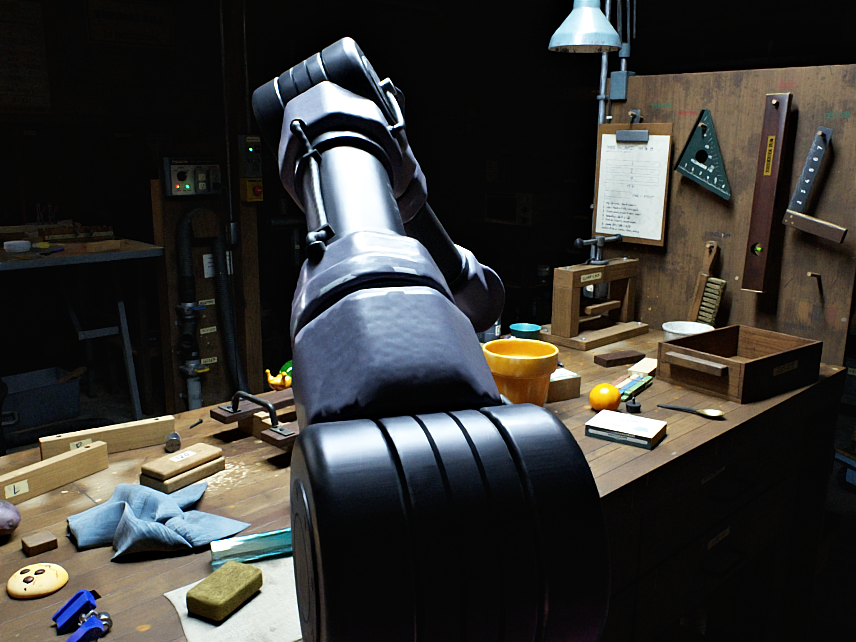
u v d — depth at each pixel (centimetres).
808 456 193.6
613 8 514.7
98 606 85.9
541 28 557.9
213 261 371.1
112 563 94.6
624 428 135.8
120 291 381.0
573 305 196.1
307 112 60.3
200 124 566.6
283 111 63.8
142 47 528.3
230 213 367.4
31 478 110.7
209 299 373.1
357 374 37.8
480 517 31.6
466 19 606.8
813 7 428.0
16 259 303.7
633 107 213.6
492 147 578.7
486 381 40.4
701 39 475.3
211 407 150.0
